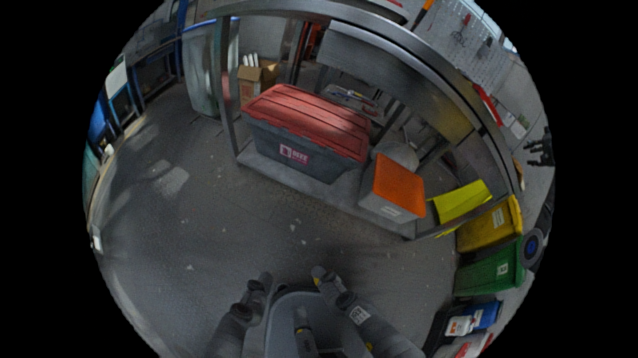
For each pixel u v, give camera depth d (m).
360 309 0.055
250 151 0.812
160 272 0.366
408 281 0.771
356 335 0.353
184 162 0.758
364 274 0.747
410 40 0.148
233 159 0.780
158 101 0.930
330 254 0.769
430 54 0.151
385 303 0.661
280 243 0.728
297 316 0.108
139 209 0.454
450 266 0.913
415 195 0.736
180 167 0.730
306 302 0.407
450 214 0.936
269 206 0.815
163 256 0.430
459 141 0.278
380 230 0.932
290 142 0.642
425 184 1.368
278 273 0.642
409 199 0.704
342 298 0.070
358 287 0.697
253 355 0.314
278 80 1.639
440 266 0.890
